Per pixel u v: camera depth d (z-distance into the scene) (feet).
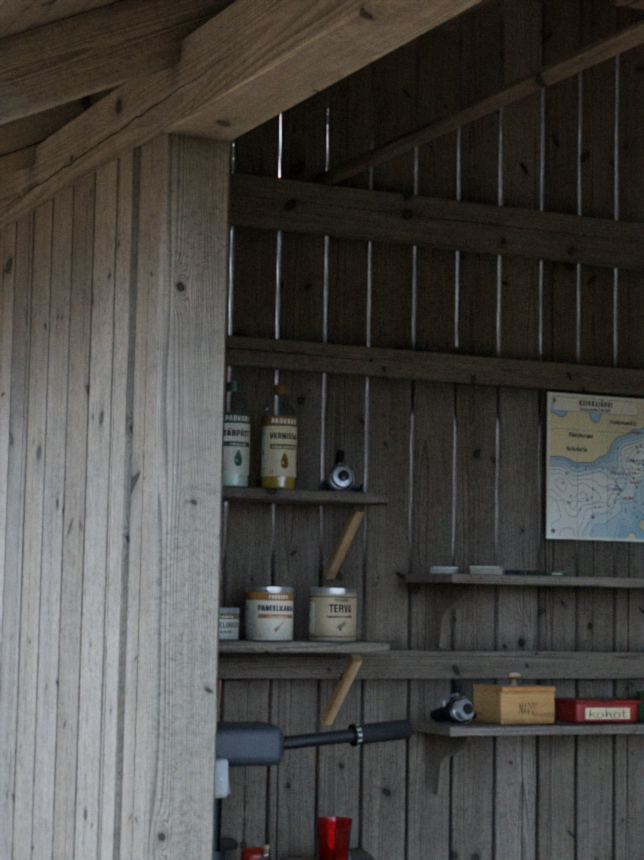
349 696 14.956
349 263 15.252
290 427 14.268
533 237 15.758
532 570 15.196
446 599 15.038
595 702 15.104
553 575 14.834
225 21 9.238
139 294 10.176
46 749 11.127
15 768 11.716
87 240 10.972
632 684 16.127
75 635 10.748
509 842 15.485
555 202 16.162
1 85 9.358
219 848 11.142
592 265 16.170
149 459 9.879
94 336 10.748
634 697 16.125
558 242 15.863
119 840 9.976
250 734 11.135
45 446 11.530
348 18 7.956
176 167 9.971
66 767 10.757
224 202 10.076
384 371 15.152
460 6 7.743
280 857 14.594
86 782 10.414
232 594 14.587
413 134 13.563
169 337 9.880
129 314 10.227
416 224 15.279
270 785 14.607
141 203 10.232
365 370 15.078
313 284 15.096
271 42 8.688
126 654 10.031
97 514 10.512
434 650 15.250
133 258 10.262
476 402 15.670
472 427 15.635
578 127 16.329
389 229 15.167
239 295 14.807
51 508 11.319
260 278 14.897
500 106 12.529
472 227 15.507
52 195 11.795
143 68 9.695
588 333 16.207
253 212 14.655
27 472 11.834
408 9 7.795
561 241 15.876
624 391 16.149
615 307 16.391
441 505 15.450
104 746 10.171
